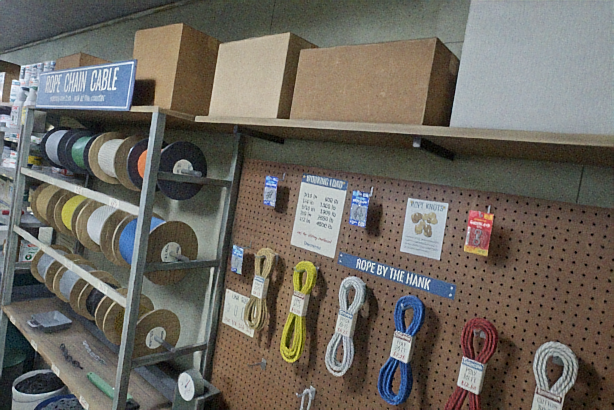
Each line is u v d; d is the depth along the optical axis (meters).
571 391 0.980
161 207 2.206
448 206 1.203
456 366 1.157
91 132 2.283
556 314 1.011
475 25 0.920
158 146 1.463
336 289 1.436
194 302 1.969
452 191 1.198
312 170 1.539
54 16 2.863
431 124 1.027
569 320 0.993
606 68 0.770
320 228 1.496
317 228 1.505
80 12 2.683
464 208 1.173
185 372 1.636
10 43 3.975
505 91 0.875
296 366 1.526
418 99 0.995
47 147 2.412
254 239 1.712
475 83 0.913
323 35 1.568
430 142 1.064
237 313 1.747
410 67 1.014
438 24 1.274
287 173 1.618
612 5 0.770
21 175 2.392
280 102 1.289
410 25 1.336
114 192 2.563
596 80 0.778
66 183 1.933
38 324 2.196
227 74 1.479
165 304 2.125
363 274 1.371
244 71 1.413
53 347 2.034
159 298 2.164
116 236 1.757
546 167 1.060
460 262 1.170
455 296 1.172
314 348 1.479
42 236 3.286
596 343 0.956
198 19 2.105
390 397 1.188
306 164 1.580
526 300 1.055
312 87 1.212
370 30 1.434
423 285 1.234
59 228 2.231
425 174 1.272
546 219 1.039
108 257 1.854
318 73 1.201
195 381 1.604
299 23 1.652
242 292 1.737
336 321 1.427
